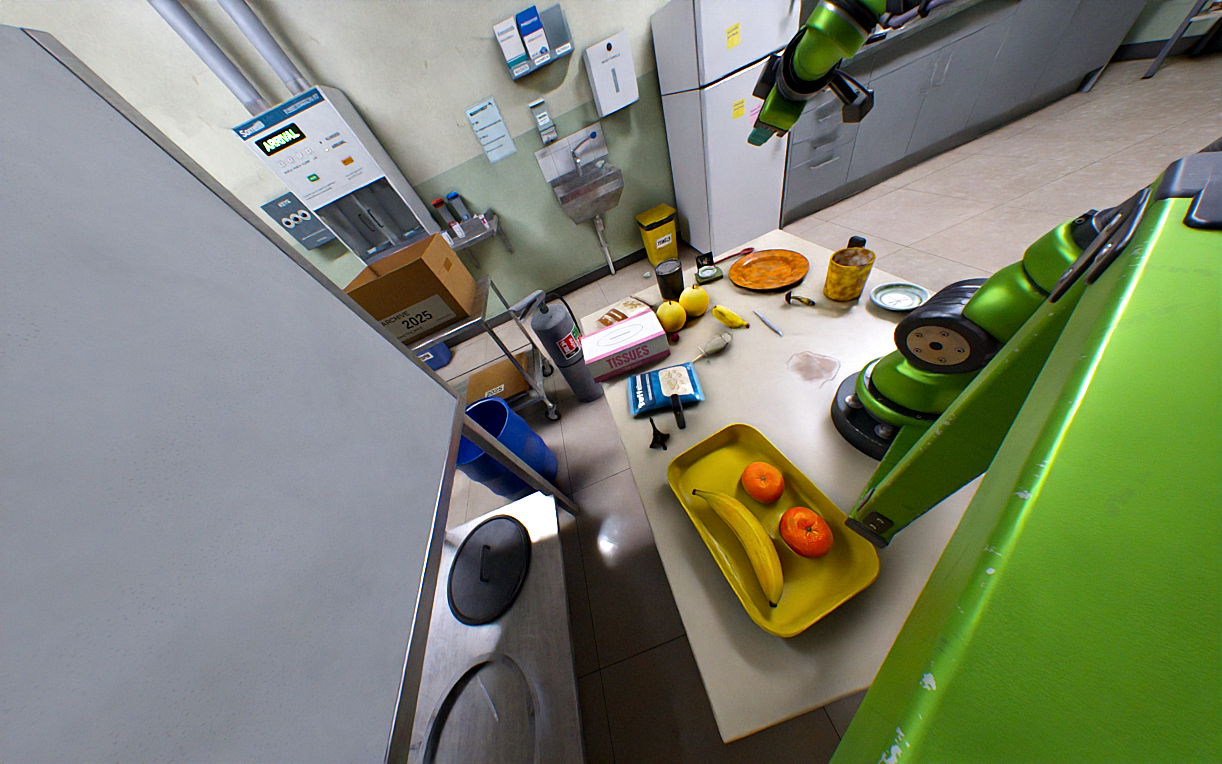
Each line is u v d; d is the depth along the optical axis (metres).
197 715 0.225
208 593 0.254
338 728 0.295
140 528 0.235
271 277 0.419
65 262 0.254
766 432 0.538
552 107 1.888
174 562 0.244
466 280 1.335
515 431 1.185
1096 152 1.731
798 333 0.666
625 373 0.763
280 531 0.315
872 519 0.316
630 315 0.877
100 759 0.187
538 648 0.807
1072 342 0.085
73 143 0.288
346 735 0.298
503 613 0.894
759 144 0.494
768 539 0.407
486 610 0.899
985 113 2.077
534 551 0.989
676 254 2.477
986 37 1.763
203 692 0.232
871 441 0.435
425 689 0.830
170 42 1.387
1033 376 0.145
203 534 0.264
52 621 0.191
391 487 0.461
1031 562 0.053
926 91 1.839
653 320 0.749
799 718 0.743
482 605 0.913
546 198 2.211
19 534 0.192
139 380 0.266
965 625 0.051
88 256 0.268
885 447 0.423
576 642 0.993
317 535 0.344
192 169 0.378
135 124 0.341
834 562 0.389
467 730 0.742
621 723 0.836
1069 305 0.122
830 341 0.623
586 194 1.927
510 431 1.156
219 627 0.252
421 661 0.394
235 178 1.726
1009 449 0.077
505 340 2.555
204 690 0.232
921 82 1.832
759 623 0.348
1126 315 0.075
